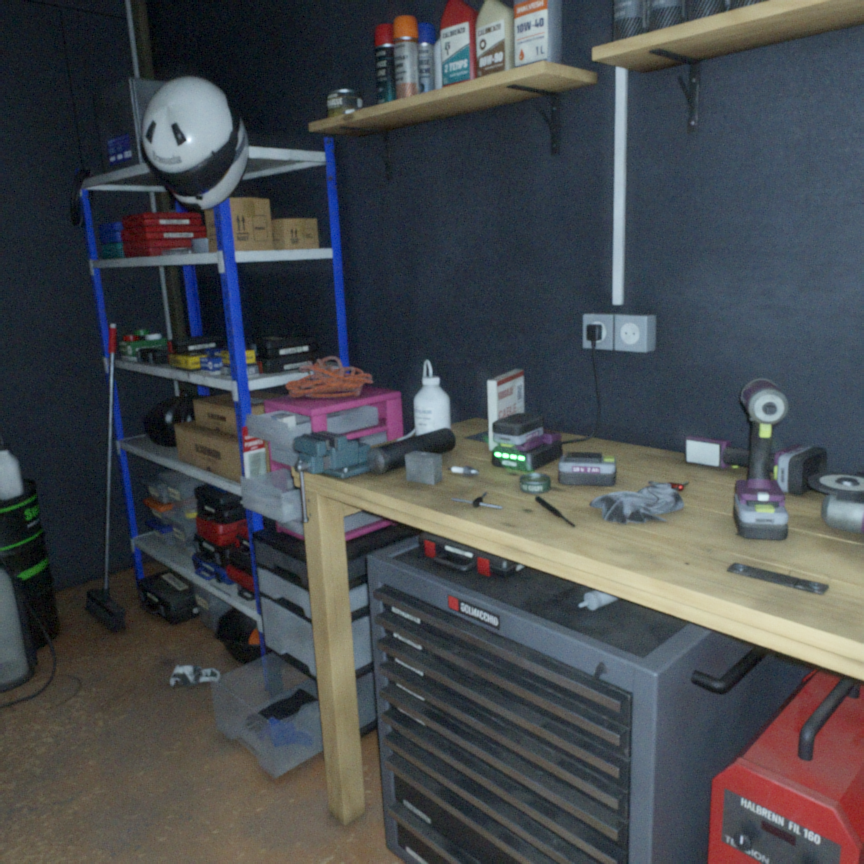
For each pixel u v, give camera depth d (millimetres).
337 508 1739
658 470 1577
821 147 1401
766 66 1442
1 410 3106
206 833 1903
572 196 1813
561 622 1257
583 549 1182
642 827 1160
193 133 1885
